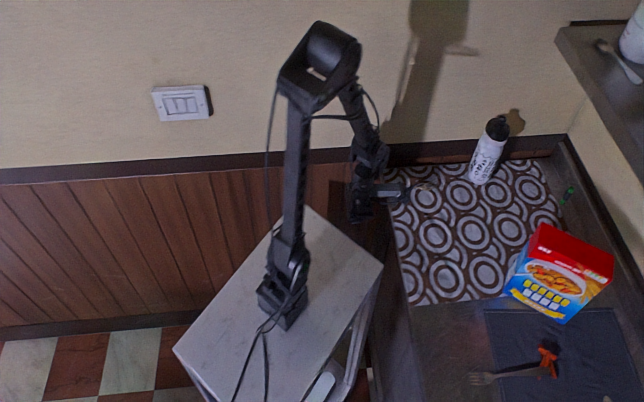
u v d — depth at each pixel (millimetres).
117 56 934
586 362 980
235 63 980
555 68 1091
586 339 1010
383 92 1089
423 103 1130
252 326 962
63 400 1761
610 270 870
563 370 968
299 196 788
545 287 974
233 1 872
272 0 880
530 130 1251
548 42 1030
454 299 1057
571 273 905
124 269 1563
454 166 1296
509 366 970
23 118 1027
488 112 1180
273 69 1003
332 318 979
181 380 1821
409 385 1147
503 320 1030
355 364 1498
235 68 989
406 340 1249
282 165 1247
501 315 1037
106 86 986
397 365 1282
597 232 1134
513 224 1186
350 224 1505
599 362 981
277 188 1320
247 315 976
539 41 1025
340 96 773
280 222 1118
